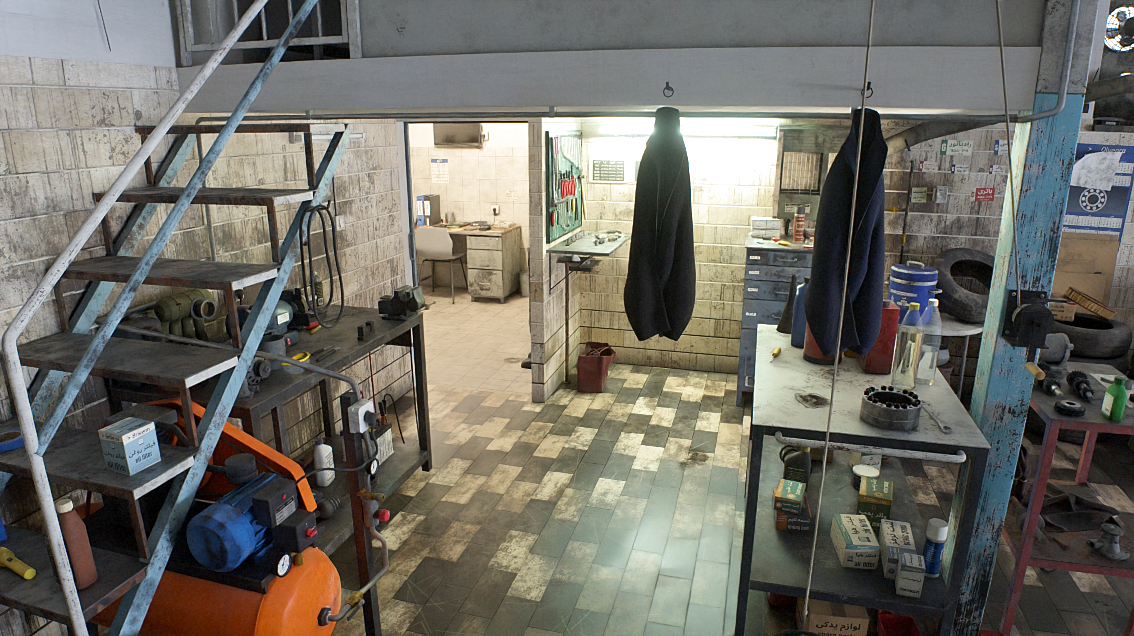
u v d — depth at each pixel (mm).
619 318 5366
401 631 2555
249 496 1962
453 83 2434
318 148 3678
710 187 4919
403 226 4640
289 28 2186
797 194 4555
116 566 1802
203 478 2213
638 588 2807
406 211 4664
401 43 2469
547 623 2605
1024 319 2045
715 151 4844
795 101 2152
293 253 2330
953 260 4406
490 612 2663
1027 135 2011
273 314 2891
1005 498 2298
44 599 1660
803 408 2298
